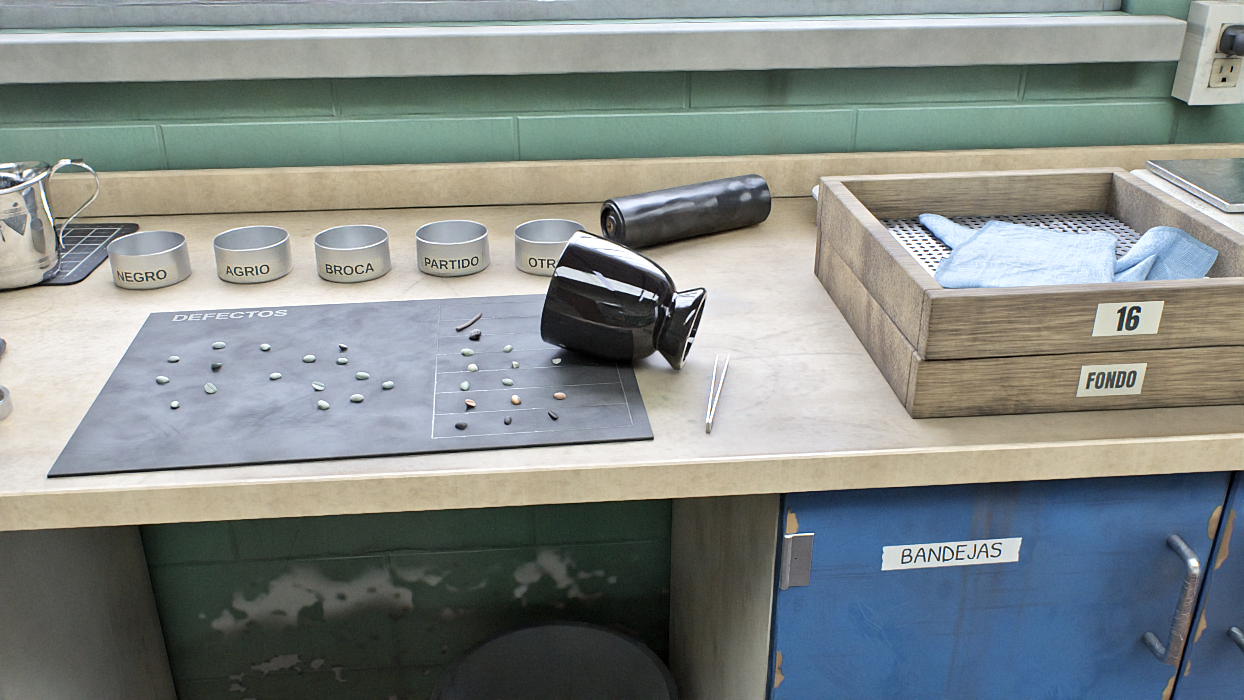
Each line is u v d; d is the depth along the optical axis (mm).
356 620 1567
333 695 1621
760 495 911
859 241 944
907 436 810
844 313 999
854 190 1049
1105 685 931
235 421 826
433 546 1524
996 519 848
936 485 829
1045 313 802
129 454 784
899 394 857
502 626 1593
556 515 1520
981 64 1251
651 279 872
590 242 881
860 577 860
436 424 822
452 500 775
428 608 1568
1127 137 1356
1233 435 811
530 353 931
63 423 830
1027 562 868
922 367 814
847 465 791
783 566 845
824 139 1324
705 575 1231
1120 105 1338
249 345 946
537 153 1301
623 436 805
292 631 1565
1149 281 814
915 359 819
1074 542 864
